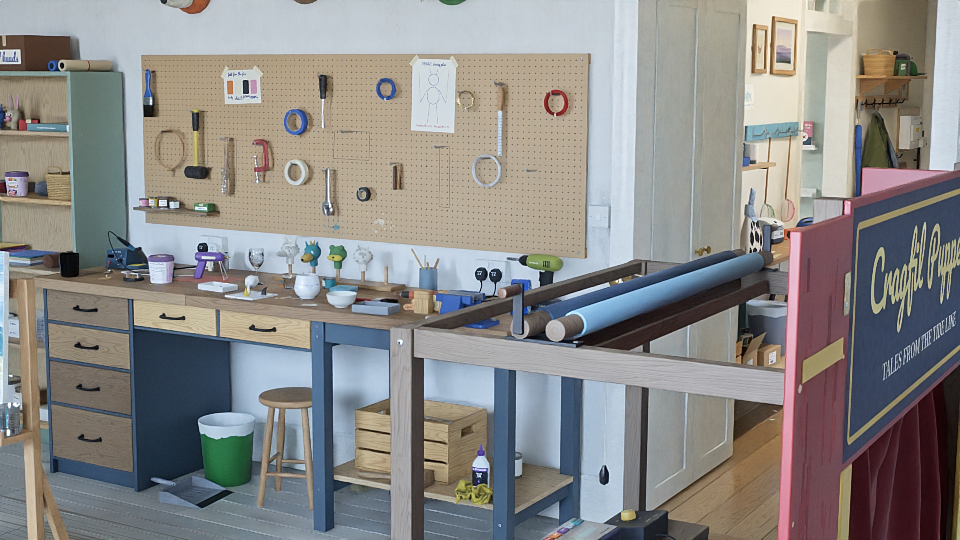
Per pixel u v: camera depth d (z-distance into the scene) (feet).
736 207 20.292
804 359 5.692
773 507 18.578
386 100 18.542
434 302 16.879
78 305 19.210
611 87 17.004
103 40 21.322
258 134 19.854
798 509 5.793
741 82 20.071
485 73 17.806
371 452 17.630
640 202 17.168
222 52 20.123
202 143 20.421
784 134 27.377
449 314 8.026
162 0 19.675
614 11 16.863
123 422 19.024
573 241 17.438
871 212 6.540
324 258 19.603
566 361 7.099
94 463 19.421
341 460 19.786
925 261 7.700
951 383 9.292
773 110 26.840
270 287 18.641
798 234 5.532
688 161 18.534
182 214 20.792
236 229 20.278
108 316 18.930
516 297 7.116
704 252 19.261
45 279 19.305
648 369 6.865
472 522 17.877
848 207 6.227
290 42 19.463
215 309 17.930
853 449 6.588
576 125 17.224
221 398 20.458
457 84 18.042
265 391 18.714
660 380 6.838
